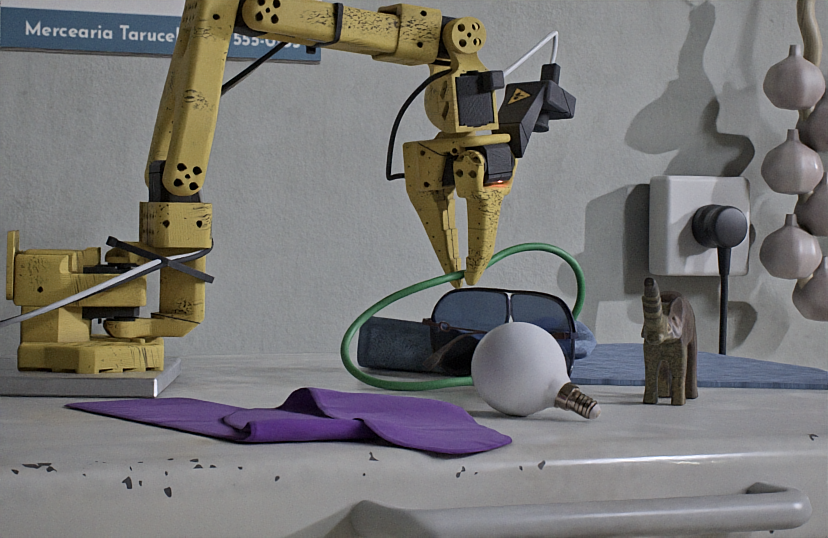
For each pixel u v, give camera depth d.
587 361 1.485
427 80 1.347
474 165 1.330
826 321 1.765
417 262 1.675
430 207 1.367
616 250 1.751
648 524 0.982
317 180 1.640
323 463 0.969
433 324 1.391
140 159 1.580
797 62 1.748
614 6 1.755
